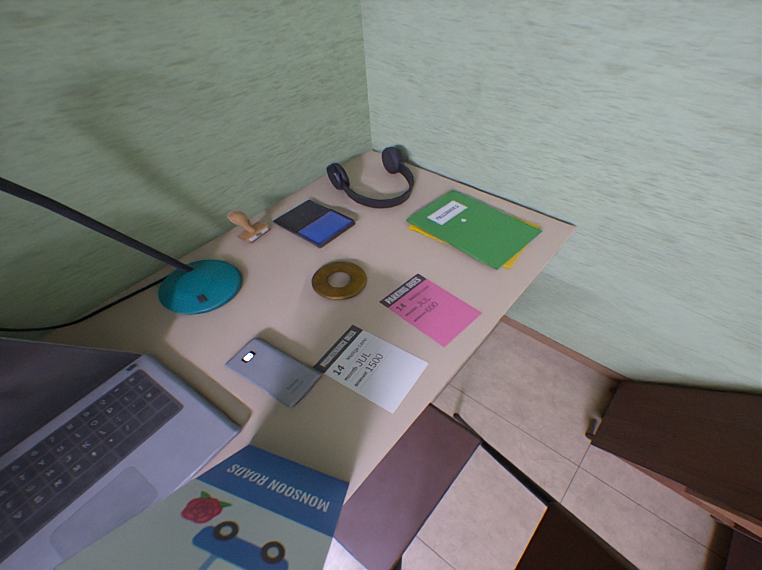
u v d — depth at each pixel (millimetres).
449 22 326
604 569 250
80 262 345
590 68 291
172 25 254
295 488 240
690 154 306
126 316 385
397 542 456
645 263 470
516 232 444
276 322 377
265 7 294
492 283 406
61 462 279
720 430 593
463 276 414
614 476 835
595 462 855
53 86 229
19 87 217
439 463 515
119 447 285
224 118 345
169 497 187
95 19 220
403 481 501
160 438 289
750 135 267
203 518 177
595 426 909
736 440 558
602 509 794
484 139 437
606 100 307
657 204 373
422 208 496
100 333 371
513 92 353
